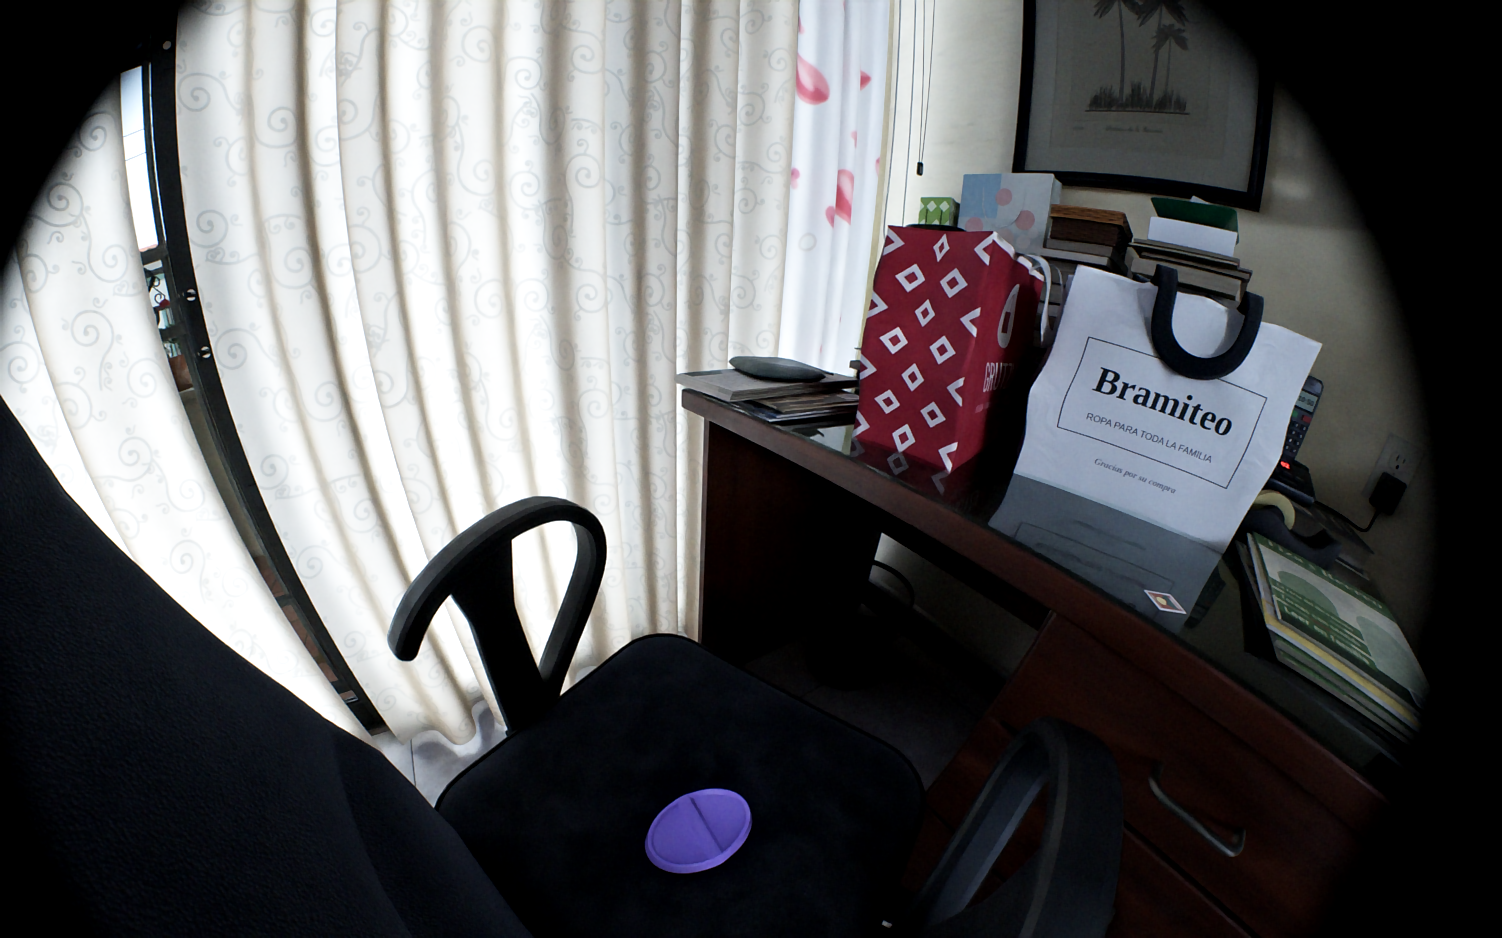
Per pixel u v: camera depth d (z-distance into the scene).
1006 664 1.011
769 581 1.066
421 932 0.166
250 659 0.581
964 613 1.105
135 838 0.062
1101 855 0.153
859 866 0.363
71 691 0.067
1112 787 0.183
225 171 0.303
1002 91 0.570
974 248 0.335
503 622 0.482
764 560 1.016
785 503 0.959
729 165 0.611
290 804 0.150
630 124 0.565
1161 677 0.221
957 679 1.130
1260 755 0.166
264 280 0.401
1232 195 0.321
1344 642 0.150
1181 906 0.207
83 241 0.206
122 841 0.056
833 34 0.550
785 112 0.610
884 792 0.432
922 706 1.056
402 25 0.329
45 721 0.052
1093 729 0.295
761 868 0.367
